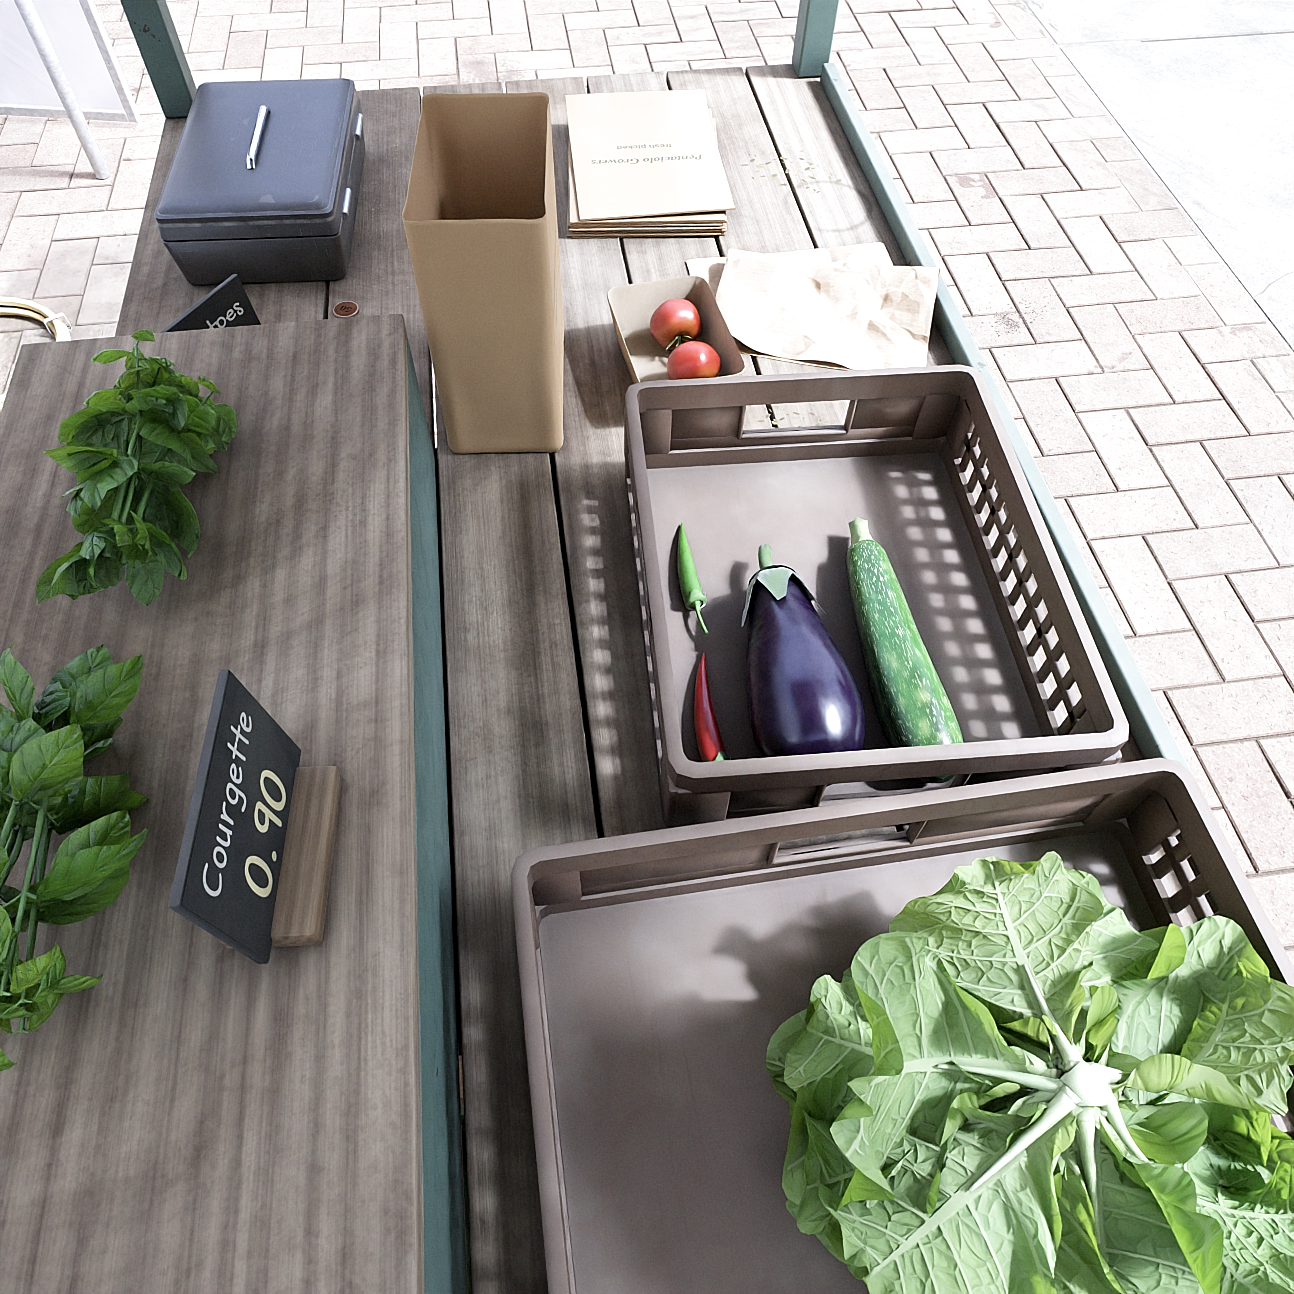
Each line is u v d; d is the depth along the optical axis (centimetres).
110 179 248.7
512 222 67.4
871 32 294.3
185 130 99.1
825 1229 44.4
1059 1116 44.1
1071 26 297.3
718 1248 51.9
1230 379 210.0
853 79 279.1
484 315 73.6
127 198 244.1
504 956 61.3
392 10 300.2
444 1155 49.3
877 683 67.7
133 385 62.5
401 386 68.2
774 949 60.7
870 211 106.0
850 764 57.9
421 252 68.9
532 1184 54.4
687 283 91.8
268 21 295.5
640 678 72.7
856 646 73.2
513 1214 53.6
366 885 48.3
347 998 45.3
